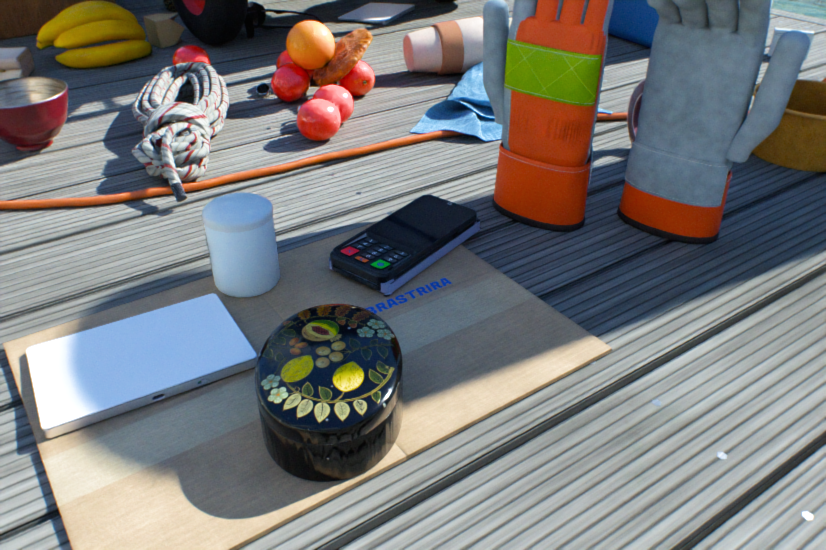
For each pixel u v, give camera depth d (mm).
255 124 1034
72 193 845
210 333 599
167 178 880
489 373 570
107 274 699
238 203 633
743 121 685
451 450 508
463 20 1194
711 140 696
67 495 468
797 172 900
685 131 707
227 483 476
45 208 813
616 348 605
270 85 1177
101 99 1121
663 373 578
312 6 1649
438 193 849
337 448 460
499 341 604
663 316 643
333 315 542
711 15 642
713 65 667
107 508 459
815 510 466
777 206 823
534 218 775
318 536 448
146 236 762
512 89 736
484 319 630
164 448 502
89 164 916
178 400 543
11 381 568
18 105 880
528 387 556
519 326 622
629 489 479
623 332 623
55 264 714
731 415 538
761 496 476
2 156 935
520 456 504
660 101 712
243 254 630
